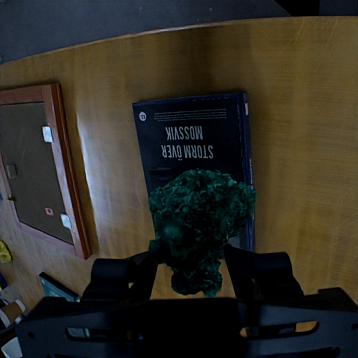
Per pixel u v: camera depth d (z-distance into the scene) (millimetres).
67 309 121
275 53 248
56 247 583
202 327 104
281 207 298
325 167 260
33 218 554
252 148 293
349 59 217
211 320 103
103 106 377
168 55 303
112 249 477
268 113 272
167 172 342
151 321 104
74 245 501
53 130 419
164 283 439
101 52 347
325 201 271
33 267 697
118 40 328
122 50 331
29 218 565
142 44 314
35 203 527
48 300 127
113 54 339
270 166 289
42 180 485
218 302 102
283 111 263
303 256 303
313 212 281
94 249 507
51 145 434
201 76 293
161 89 323
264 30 245
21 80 455
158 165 345
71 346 107
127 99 352
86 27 1285
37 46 1508
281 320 102
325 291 123
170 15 1059
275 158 284
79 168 448
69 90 400
